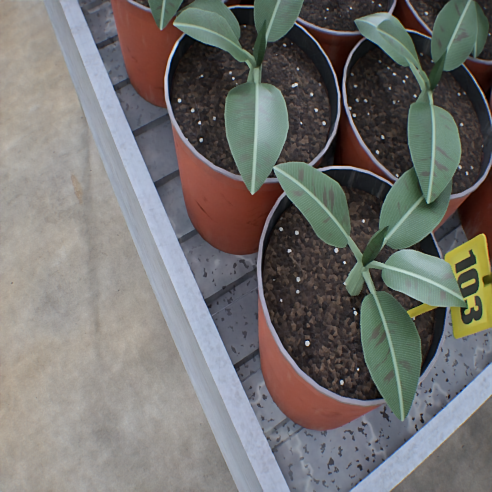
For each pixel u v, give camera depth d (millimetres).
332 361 496
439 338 501
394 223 501
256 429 584
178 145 577
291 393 533
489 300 401
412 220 500
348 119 581
